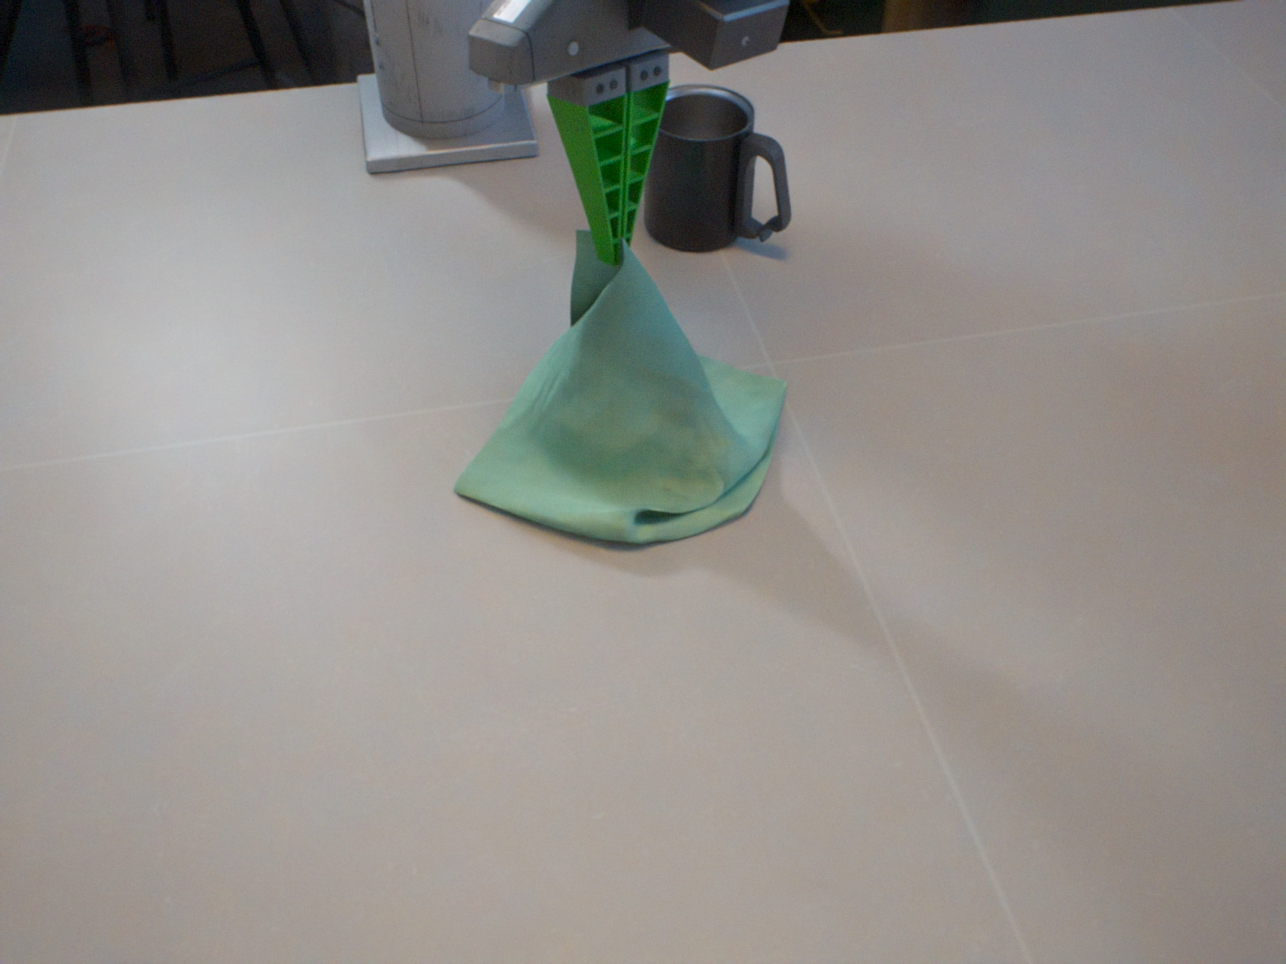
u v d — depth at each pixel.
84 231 0.786
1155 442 0.660
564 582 0.587
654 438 0.607
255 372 0.691
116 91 2.501
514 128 0.857
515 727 0.529
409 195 0.819
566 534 0.608
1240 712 0.539
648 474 0.619
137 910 0.470
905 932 0.468
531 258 0.771
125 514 0.614
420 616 0.571
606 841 0.492
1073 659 0.558
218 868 0.482
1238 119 0.904
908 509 0.623
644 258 0.772
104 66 2.574
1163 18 1.020
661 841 0.493
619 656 0.556
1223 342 0.721
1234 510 0.625
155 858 0.485
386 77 0.825
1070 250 0.784
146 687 0.542
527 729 0.529
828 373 0.697
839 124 0.892
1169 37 0.995
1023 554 0.603
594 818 0.500
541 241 0.784
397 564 0.593
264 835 0.492
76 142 0.861
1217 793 0.511
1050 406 0.679
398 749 0.521
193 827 0.495
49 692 0.539
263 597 0.578
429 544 0.602
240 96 0.910
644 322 0.589
